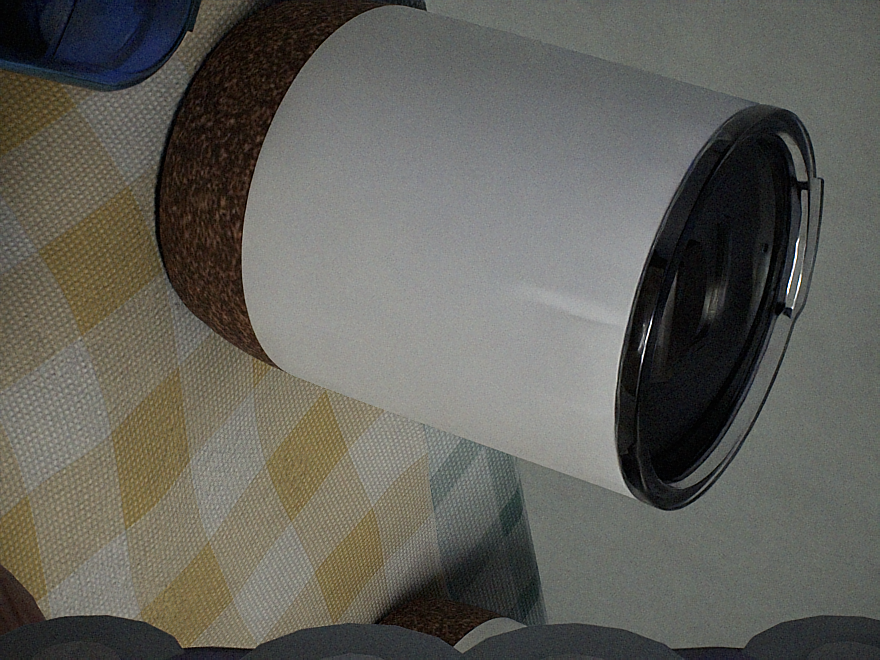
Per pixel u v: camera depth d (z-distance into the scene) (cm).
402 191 32.8
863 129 53.2
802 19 51.6
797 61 52.9
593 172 31.5
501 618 51.0
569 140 32.0
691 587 77.6
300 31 35.5
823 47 51.9
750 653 14.4
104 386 36.9
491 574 56.3
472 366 32.8
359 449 46.7
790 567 72.0
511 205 31.8
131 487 38.6
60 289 34.9
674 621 80.6
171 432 39.5
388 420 47.4
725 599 76.7
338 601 48.3
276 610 45.7
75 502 37.2
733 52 54.2
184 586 41.7
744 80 54.8
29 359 34.8
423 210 32.6
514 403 32.7
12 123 32.3
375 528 48.5
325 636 14.7
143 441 38.6
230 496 42.3
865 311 58.8
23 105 32.4
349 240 33.4
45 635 14.8
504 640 14.6
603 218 31.0
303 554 46.0
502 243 31.8
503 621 50.7
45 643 14.7
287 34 35.5
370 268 33.2
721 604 77.2
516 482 55.8
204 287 36.1
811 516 68.7
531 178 31.8
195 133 35.4
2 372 34.2
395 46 34.6
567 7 57.1
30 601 23.2
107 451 37.5
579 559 81.7
